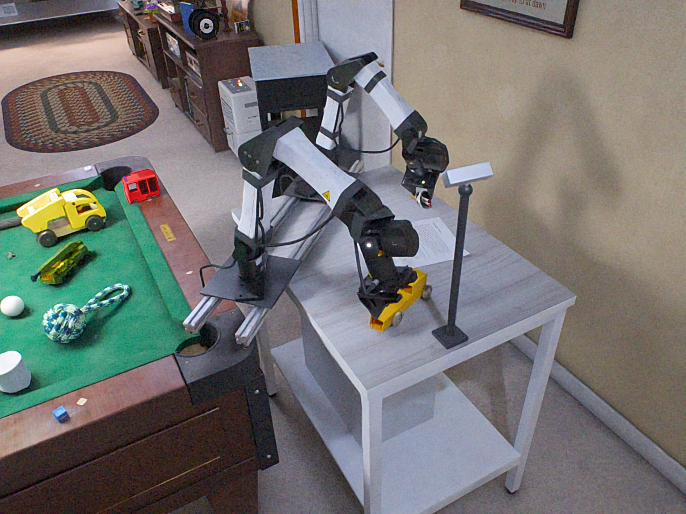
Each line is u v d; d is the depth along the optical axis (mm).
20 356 1311
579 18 1665
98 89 5416
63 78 5740
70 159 4158
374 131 3141
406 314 1339
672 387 1782
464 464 1720
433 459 1738
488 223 2355
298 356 2118
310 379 2023
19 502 1214
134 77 5698
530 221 2125
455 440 1791
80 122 4737
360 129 3281
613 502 1843
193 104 4223
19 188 2067
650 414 1897
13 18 7098
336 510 1856
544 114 1900
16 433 1170
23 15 7221
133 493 1372
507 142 2102
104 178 2161
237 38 3798
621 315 1875
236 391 1375
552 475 1930
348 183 1093
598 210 1824
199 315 1318
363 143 3302
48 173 3981
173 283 1567
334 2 3089
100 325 1499
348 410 1774
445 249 1550
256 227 1246
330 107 1613
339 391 1797
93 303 1540
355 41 3019
